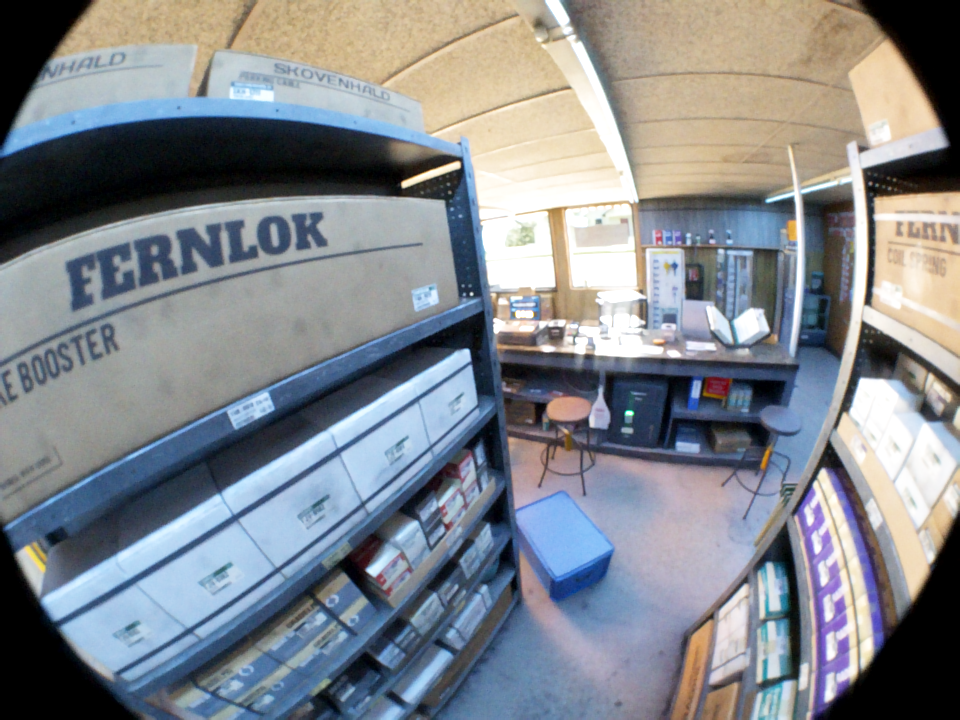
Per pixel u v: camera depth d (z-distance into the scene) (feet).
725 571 3.424
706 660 1.588
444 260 2.198
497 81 3.153
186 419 0.805
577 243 18.670
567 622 3.642
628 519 5.662
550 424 9.708
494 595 3.417
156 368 0.706
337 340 1.470
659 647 2.588
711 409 6.407
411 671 2.122
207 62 1.208
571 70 2.633
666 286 13.200
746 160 5.595
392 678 1.580
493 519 3.759
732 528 4.285
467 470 2.658
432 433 2.166
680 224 14.537
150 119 0.480
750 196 10.963
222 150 1.132
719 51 1.679
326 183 2.222
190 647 0.458
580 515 5.123
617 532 5.401
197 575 0.684
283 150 1.481
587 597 4.062
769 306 12.635
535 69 2.862
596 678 2.423
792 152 3.521
